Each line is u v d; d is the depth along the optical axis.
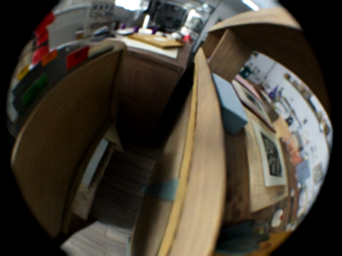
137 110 0.700
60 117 0.142
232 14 2.397
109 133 0.714
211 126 0.156
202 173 0.125
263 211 0.133
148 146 1.114
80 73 0.149
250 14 0.069
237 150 0.230
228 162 0.198
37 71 0.073
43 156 0.095
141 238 0.244
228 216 0.123
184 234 0.079
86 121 0.288
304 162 0.401
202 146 0.159
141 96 0.604
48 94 0.085
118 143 0.812
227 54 0.288
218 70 0.349
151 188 0.480
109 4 1.019
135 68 0.465
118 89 0.384
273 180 0.197
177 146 0.389
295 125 1.952
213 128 0.147
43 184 0.078
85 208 0.418
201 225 0.070
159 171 0.512
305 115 1.373
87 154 0.381
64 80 0.113
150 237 0.190
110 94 0.392
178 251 0.059
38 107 0.066
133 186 0.823
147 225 0.274
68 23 0.539
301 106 1.622
